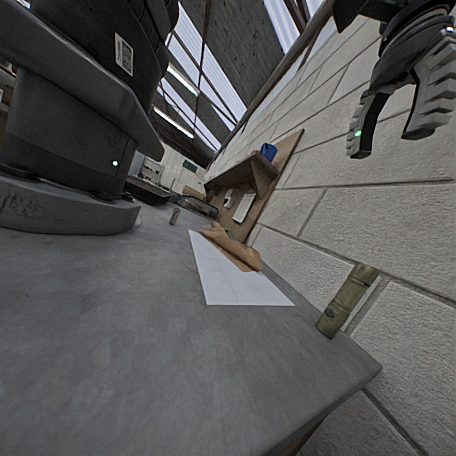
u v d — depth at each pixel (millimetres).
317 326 196
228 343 105
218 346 99
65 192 128
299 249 373
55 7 100
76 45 104
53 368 56
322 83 584
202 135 4278
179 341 89
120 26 117
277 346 126
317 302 287
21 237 106
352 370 145
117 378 61
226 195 1199
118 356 68
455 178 197
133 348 74
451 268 172
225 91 2278
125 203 190
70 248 119
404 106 284
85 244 132
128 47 126
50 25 97
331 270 287
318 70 656
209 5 1447
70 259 108
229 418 66
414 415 157
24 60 98
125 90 119
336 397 106
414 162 238
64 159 127
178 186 2645
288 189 520
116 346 71
